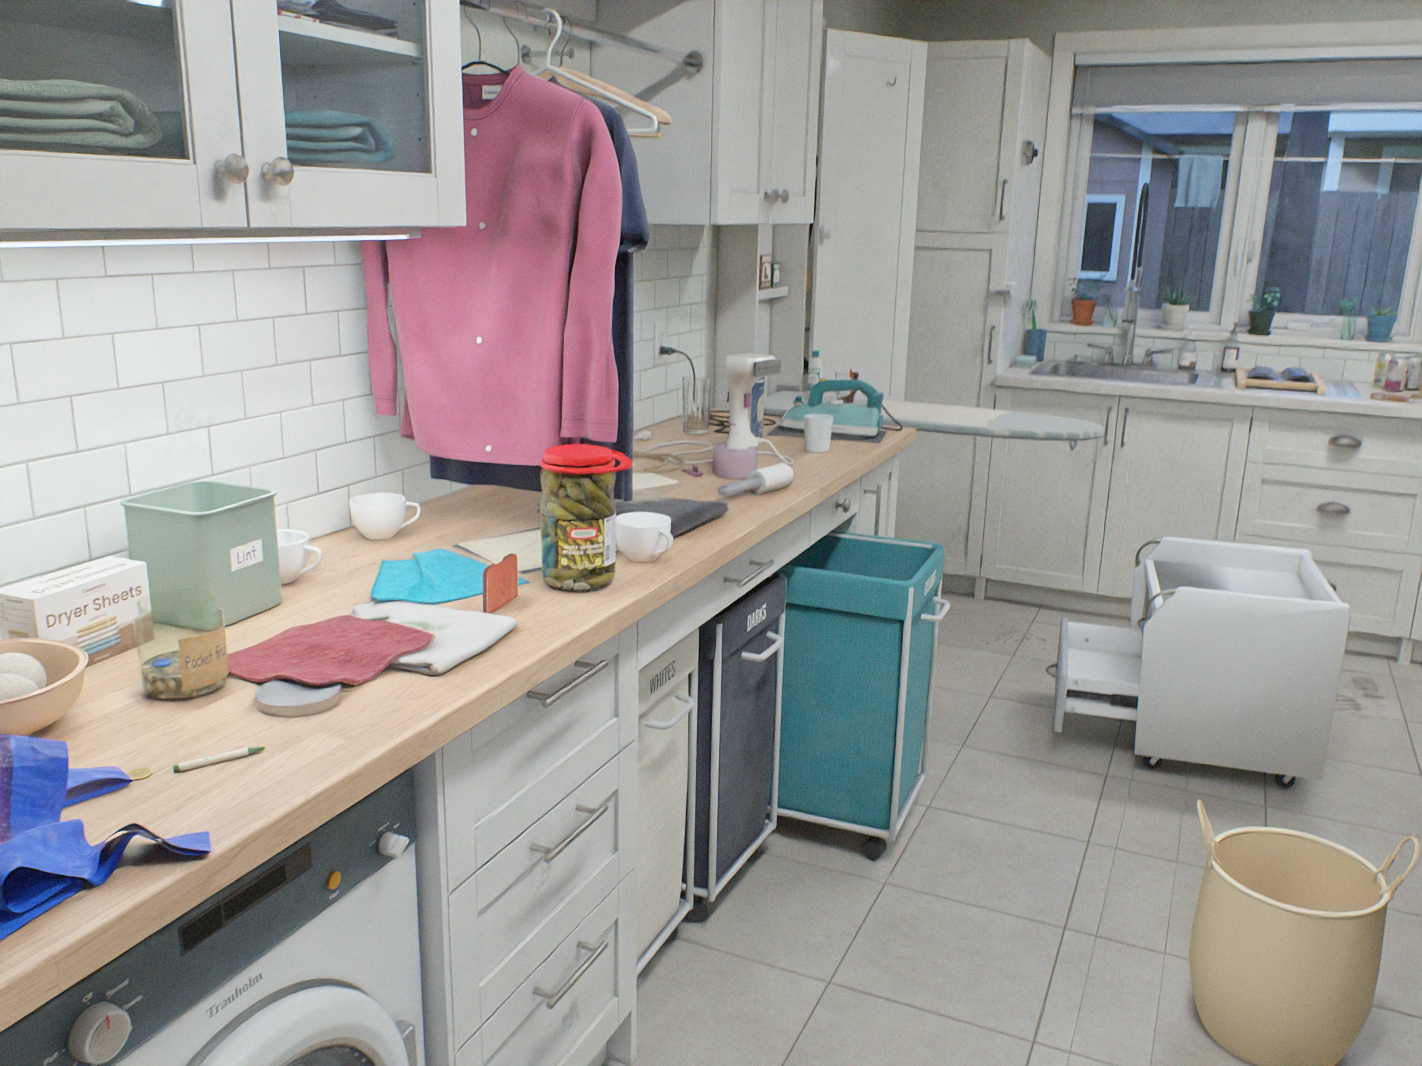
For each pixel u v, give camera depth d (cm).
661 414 328.0
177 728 132.9
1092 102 470.6
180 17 131.7
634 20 265.2
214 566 160.7
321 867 131.7
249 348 188.6
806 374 436.6
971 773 327.8
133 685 144.3
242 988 123.6
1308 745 312.6
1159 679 319.4
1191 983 240.0
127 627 154.5
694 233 332.4
